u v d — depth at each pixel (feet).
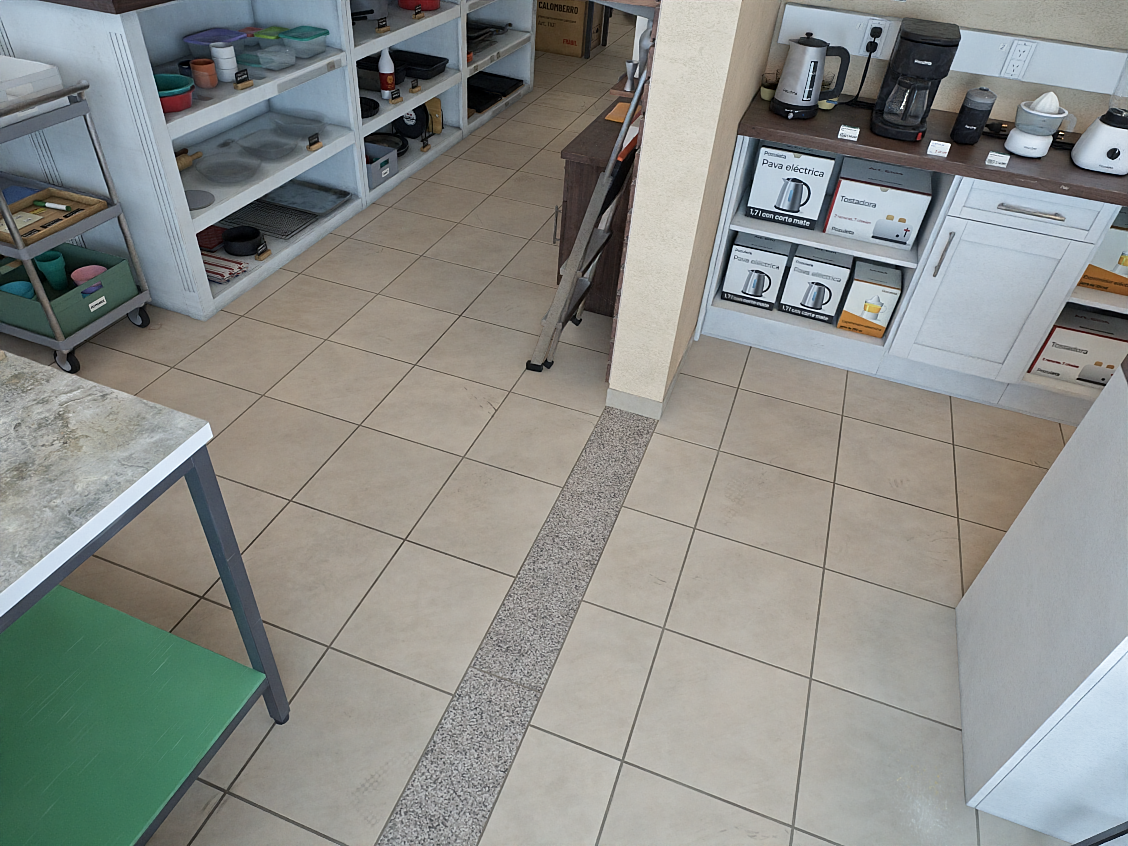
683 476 8.306
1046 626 5.265
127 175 8.920
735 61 6.810
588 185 9.671
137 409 4.035
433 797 5.510
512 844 5.300
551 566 7.223
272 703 5.639
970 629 6.624
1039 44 8.422
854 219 9.138
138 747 4.901
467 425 8.729
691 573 7.269
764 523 7.840
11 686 5.162
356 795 5.486
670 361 8.539
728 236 9.679
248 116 12.000
